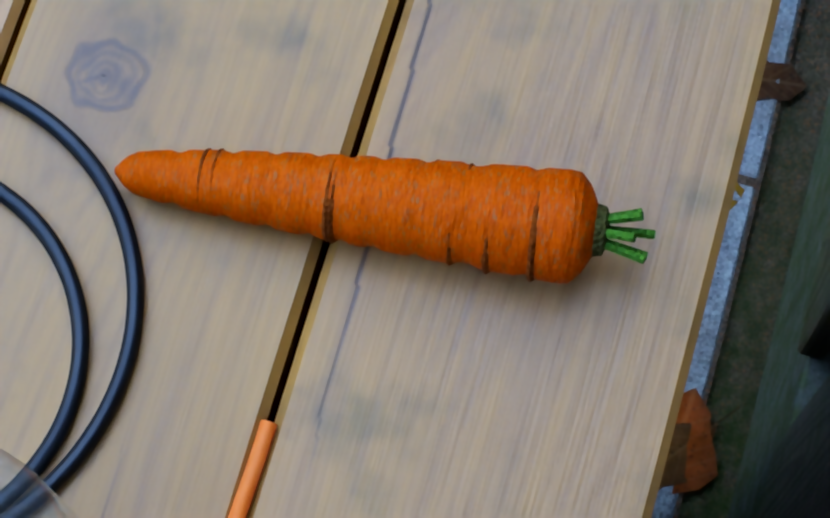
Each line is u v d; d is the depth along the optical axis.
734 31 0.556
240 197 0.524
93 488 0.520
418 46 0.556
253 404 0.526
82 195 0.543
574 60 0.554
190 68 0.554
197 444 0.523
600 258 0.537
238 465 0.521
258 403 0.526
